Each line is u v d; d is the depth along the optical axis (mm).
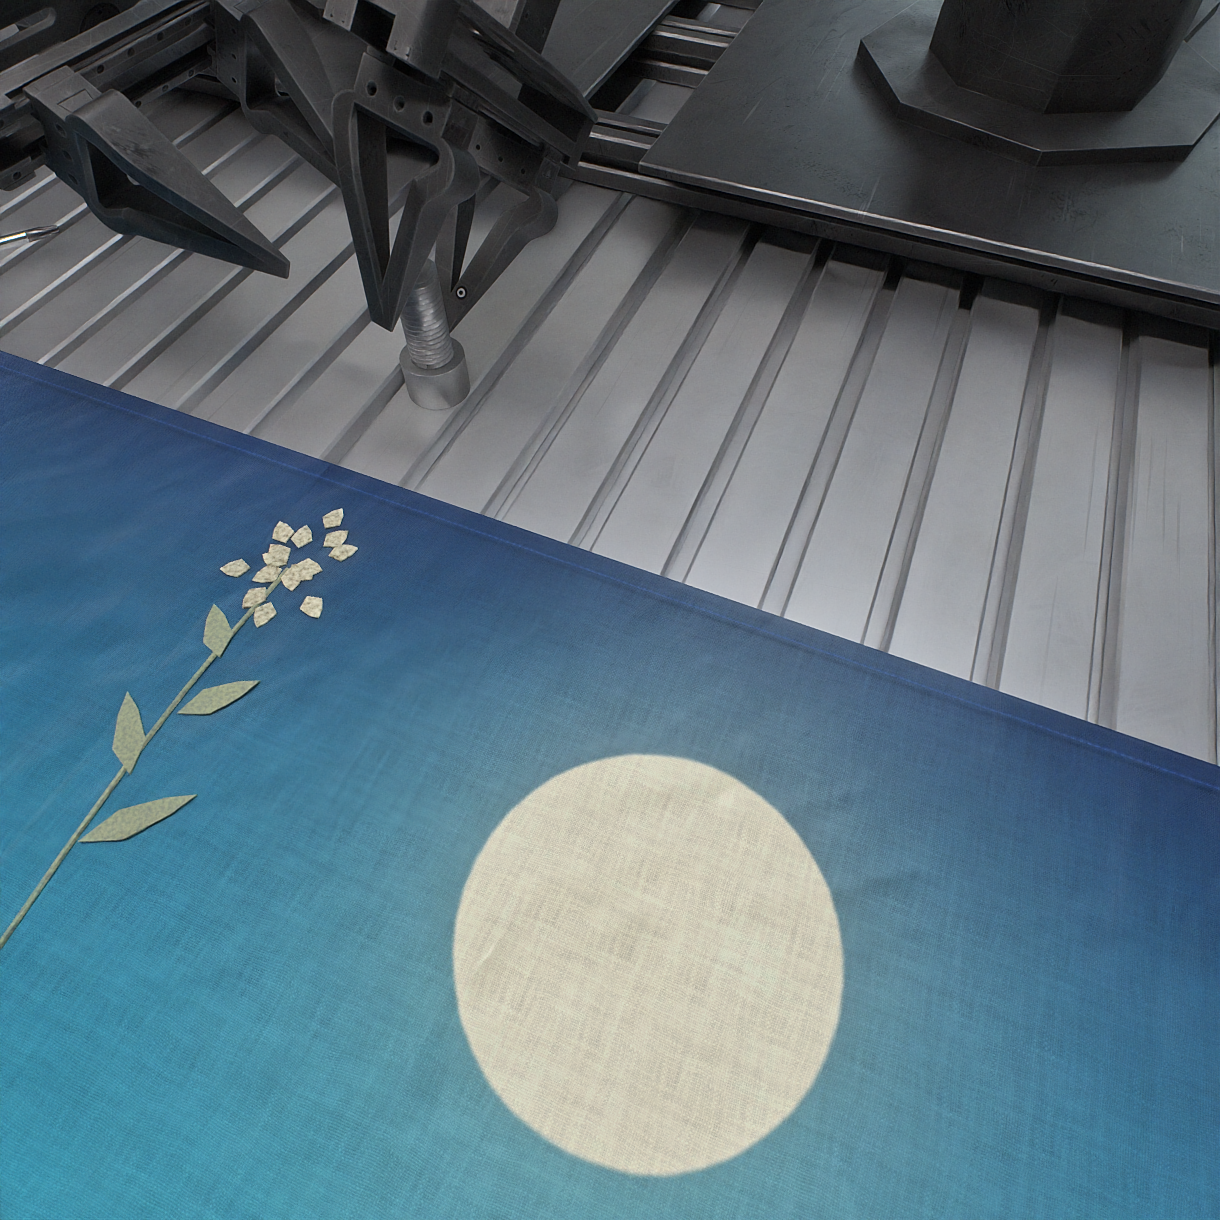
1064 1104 216
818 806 262
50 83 274
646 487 341
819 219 436
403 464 347
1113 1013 228
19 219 452
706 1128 212
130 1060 220
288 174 491
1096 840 256
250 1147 209
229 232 302
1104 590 326
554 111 355
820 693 285
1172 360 389
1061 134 421
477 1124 212
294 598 307
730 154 425
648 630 299
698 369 383
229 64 333
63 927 239
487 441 356
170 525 326
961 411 368
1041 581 314
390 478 343
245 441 353
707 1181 206
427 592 308
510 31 259
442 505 333
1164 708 283
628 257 434
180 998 229
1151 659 294
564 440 356
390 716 279
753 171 416
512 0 279
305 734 275
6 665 289
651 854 253
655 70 543
